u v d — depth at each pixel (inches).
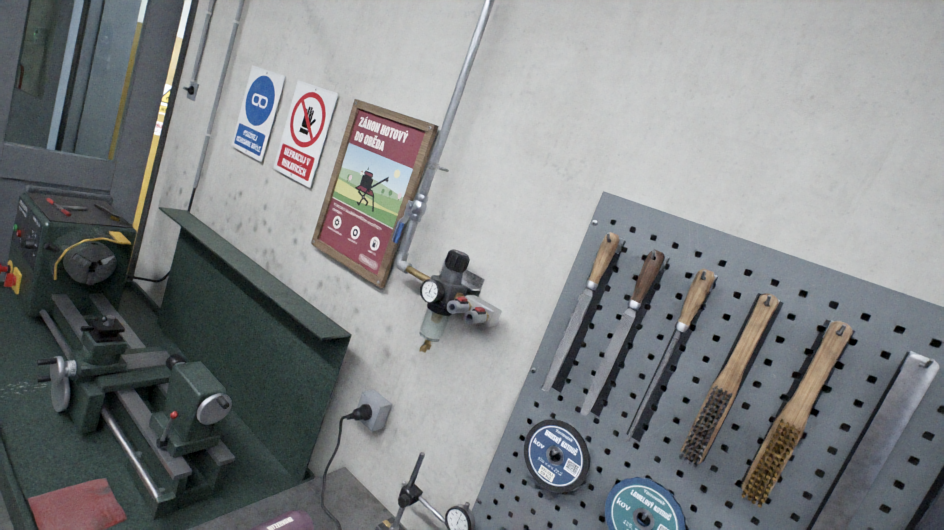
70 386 47.54
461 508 37.31
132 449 43.53
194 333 63.68
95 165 74.49
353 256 50.95
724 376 29.10
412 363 46.56
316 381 49.34
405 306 47.43
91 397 45.09
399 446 46.96
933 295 26.07
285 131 59.24
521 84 41.26
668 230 32.73
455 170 44.79
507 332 40.81
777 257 29.12
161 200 78.30
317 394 49.15
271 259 60.42
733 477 29.84
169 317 67.81
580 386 35.67
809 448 27.77
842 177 28.54
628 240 34.22
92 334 46.34
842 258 28.35
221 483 43.89
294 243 57.94
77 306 61.58
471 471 42.14
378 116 49.89
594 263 33.92
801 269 28.41
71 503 39.46
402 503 39.68
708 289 29.88
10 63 63.09
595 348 35.17
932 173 26.33
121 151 76.41
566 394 36.25
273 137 61.50
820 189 29.11
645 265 31.87
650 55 35.23
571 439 34.64
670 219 32.69
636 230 33.94
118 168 76.99
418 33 48.28
